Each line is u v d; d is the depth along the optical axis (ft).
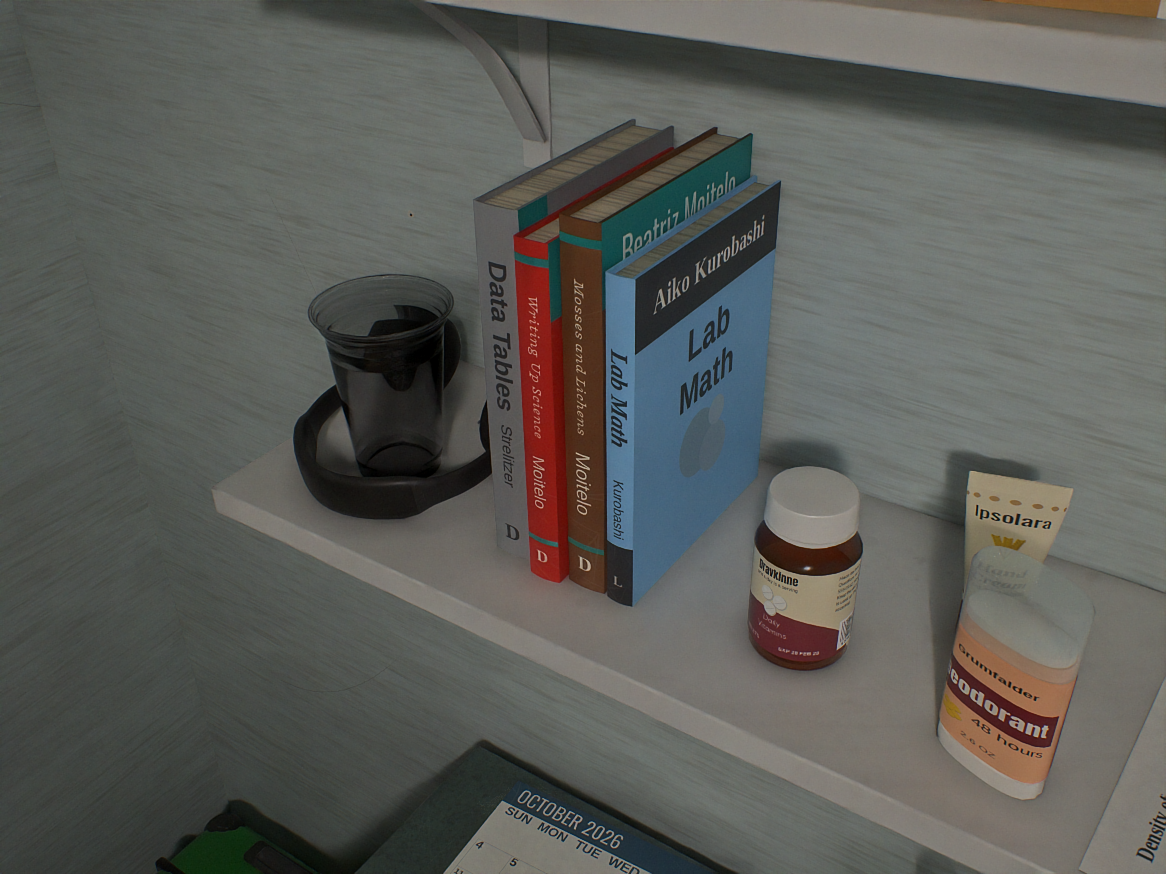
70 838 4.759
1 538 4.077
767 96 2.286
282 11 2.928
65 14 3.438
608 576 2.270
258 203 3.334
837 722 2.008
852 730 1.992
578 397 2.088
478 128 2.742
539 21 2.491
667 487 2.245
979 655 1.803
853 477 2.592
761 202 2.222
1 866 4.501
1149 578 2.298
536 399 2.120
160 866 4.843
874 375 2.441
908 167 2.190
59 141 3.764
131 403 4.289
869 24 1.445
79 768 4.689
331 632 4.231
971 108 2.074
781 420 2.633
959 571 2.348
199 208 3.504
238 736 5.118
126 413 4.346
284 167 3.198
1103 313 2.109
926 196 2.196
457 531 2.489
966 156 2.119
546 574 2.339
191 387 4.000
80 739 4.649
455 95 2.735
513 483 2.311
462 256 2.967
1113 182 1.996
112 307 4.052
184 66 3.241
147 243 3.748
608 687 2.150
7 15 3.559
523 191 2.086
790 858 3.336
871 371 2.440
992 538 2.042
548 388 2.095
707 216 2.145
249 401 3.835
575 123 2.577
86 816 4.797
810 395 2.556
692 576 2.348
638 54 2.407
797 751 1.954
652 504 2.210
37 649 4.345
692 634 2.203
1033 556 2.033
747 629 2.188
